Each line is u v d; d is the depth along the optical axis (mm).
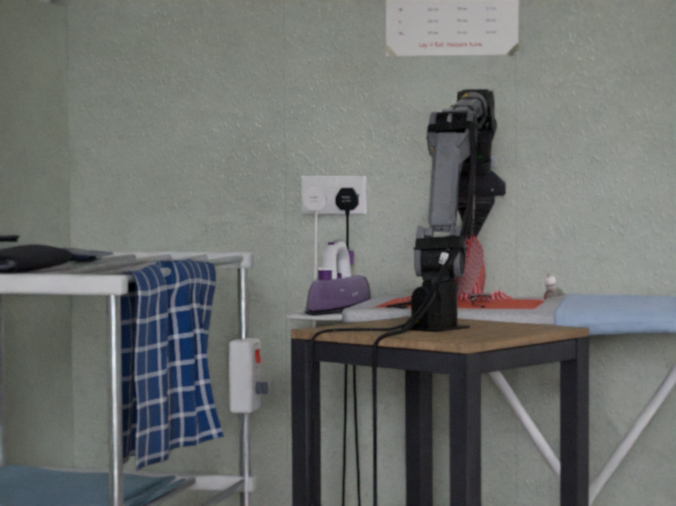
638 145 3551
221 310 3797
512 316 3180
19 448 3610
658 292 3559
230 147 3770
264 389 3163
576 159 3584
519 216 3621
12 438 3574
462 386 2681
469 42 3624
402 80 3666
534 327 2943
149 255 3217
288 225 3748
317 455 2947
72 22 3845
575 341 2908
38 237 3702
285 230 3750
